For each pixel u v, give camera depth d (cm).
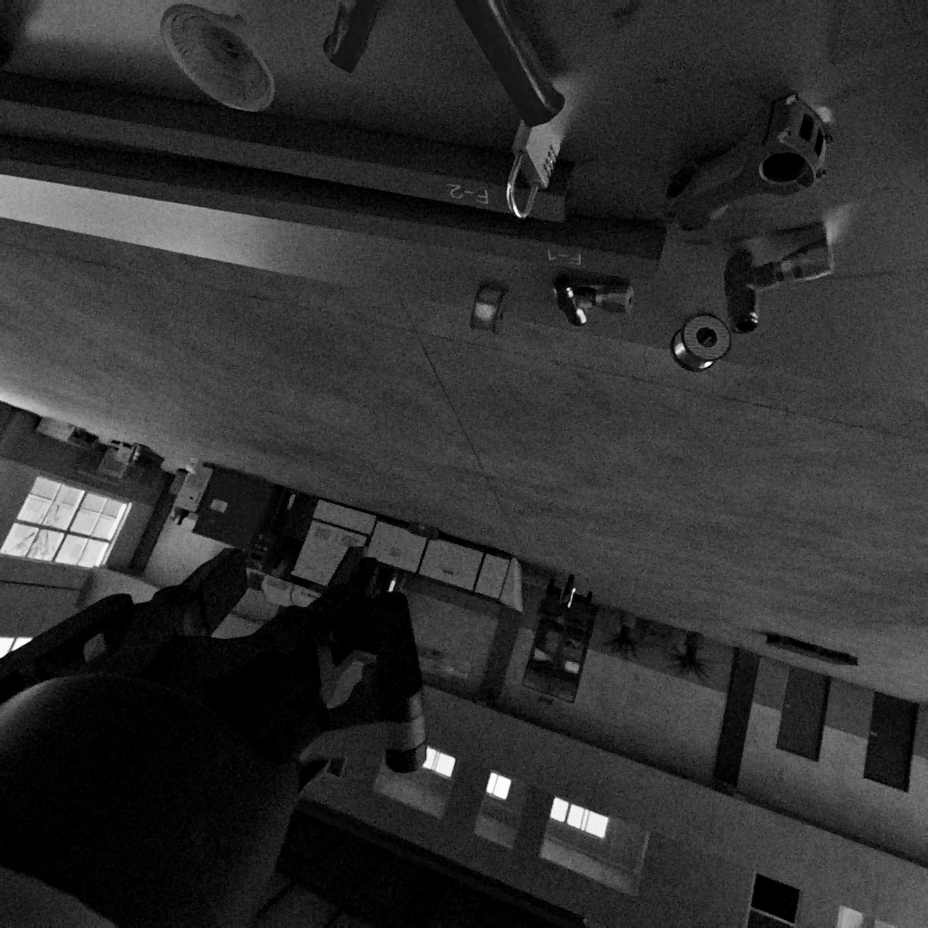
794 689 1537.4
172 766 11.6
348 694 1553.8
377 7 46.4
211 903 10.8
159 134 67.6
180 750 11.9
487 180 58.6
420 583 1763.9
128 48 61.9
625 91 49.0
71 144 82.7
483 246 68.7
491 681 1643.0
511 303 87.0
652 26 43.4
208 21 50.9
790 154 48.3
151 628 18.5
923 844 1395.0
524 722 1466.9
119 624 21.0
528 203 54.5
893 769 1454.0
